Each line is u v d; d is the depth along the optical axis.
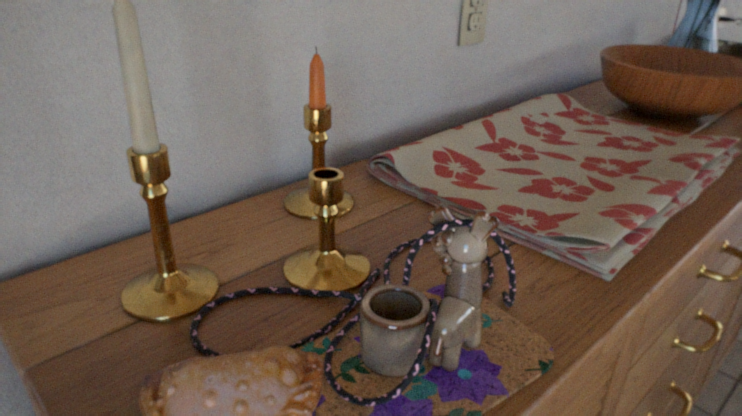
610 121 1.018
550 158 0.848
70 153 0.565
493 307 0.523
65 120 0.550
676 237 0.659
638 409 0.811
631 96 1.037
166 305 0.506
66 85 0.540
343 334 0.477
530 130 0.944
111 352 0.462
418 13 0.846
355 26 0.769
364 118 0.845
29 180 0.547
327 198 0.524
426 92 0.926
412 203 0.723
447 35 0.912
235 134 0.695
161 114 0.618
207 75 0.640
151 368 0.447
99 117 0.573
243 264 0.586
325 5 0.721
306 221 0.673
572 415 0.564
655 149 0.892
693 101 0.977
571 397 0.525
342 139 0.828
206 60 0.633
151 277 0.528
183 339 0.479
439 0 0.868
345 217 0.684
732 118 1.091
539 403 0.427
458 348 0.433
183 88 0.626
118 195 0.617
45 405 0.410
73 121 0.556
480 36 0.965
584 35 1.239
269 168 0.752
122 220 0.630
